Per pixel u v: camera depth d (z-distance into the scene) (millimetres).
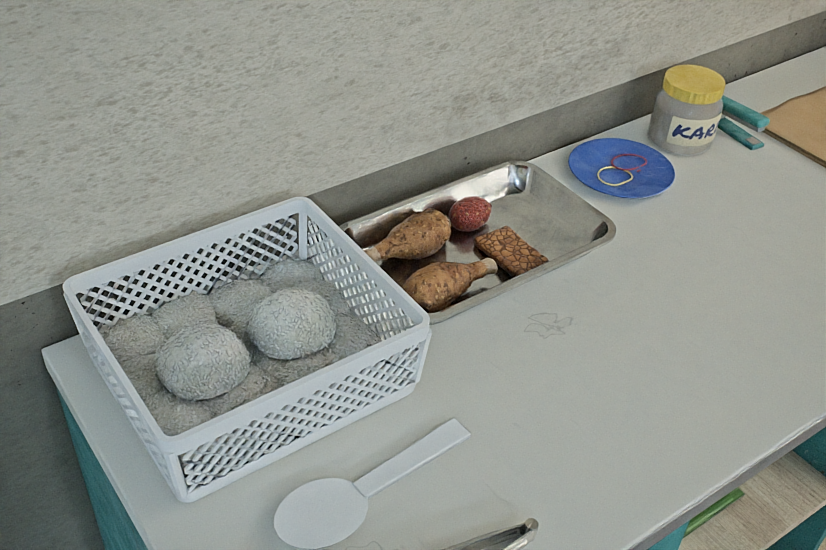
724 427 917
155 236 970
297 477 852
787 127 1333
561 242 1126
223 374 865
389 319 936
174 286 1024
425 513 828
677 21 1285
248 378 894
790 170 1269
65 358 952
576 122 1282
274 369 909
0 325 920
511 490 850
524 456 880
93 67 824
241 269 1016
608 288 1068
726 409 935
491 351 984
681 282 1082
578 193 1208
